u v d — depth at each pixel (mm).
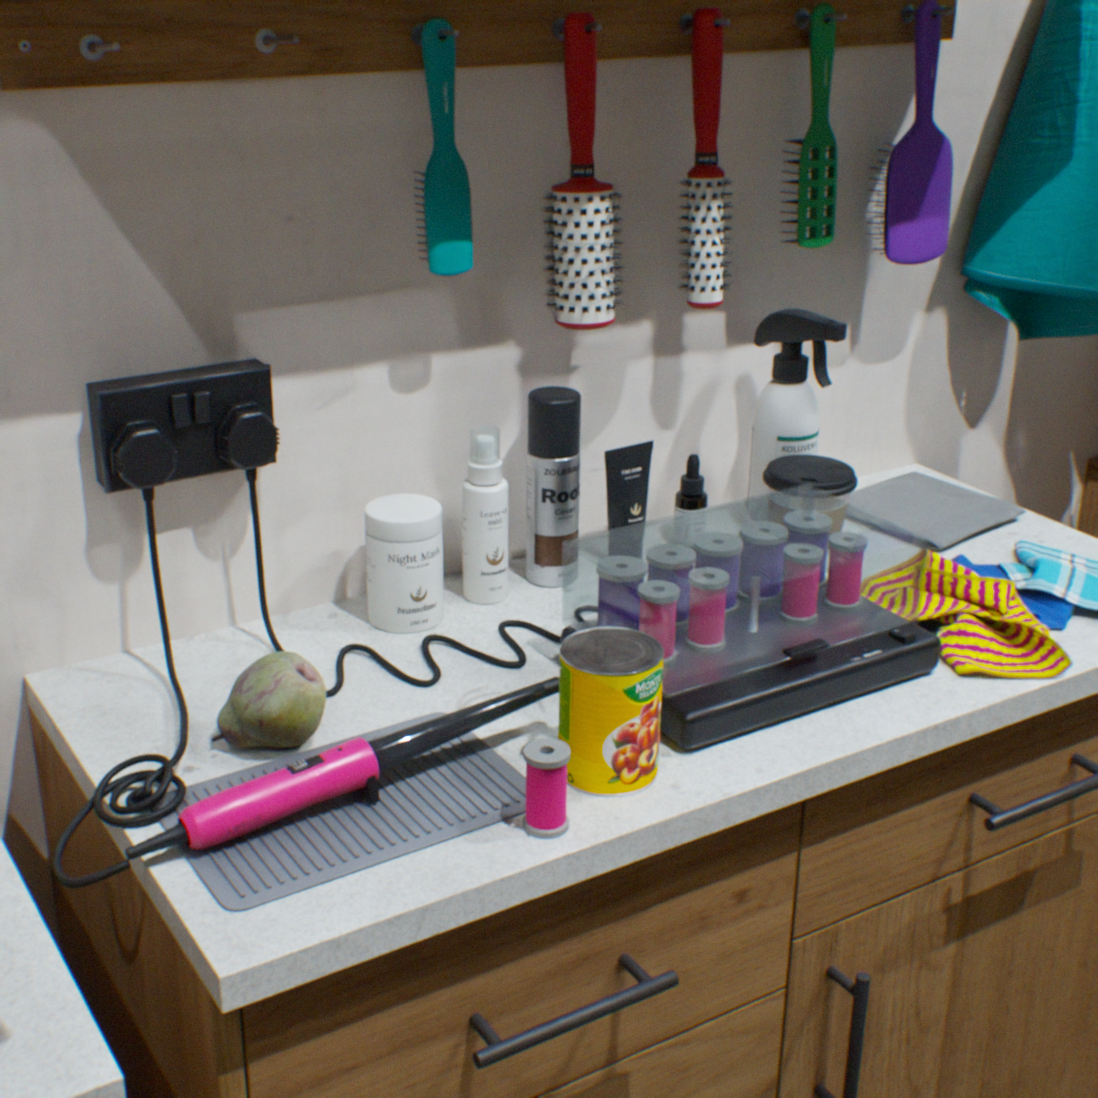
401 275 1339
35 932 970
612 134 1404
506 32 1293
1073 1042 1565
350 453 1374
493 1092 1128
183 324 1249
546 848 1060
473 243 1366
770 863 1207
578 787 1126
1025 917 1434
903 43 1551
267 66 1194
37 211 1158
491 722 1153
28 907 993
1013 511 1605
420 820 1085
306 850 1047
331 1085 1039
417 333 1368
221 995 937
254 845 1052
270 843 1057
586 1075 1180
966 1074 1475
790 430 1512
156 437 1210
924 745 1227
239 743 1162
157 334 1240
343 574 1414
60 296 1189
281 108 1230
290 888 1010
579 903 1107
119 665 1298
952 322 1730
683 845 1145
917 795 1279
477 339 1403
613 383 1504
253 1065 996
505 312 1409
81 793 1174
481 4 1272
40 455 1224
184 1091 1075
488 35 1285
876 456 1740
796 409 1507
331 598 1416
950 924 1372
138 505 1283
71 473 1242
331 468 1369
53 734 1222
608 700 1088
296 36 1137
